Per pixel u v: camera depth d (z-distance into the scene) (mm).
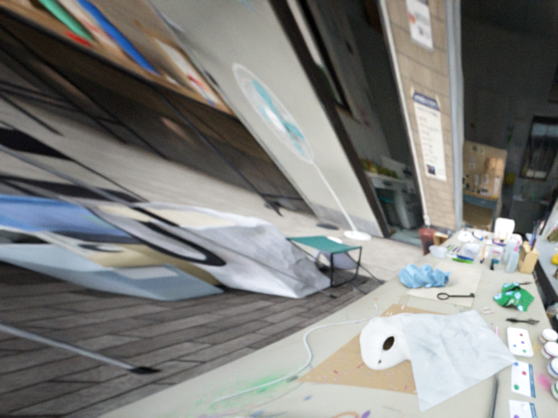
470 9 3494
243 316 1097
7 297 1046
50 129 2378
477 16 3548
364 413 196
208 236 989
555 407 235
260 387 212
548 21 3351
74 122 2745
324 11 2557
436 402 212
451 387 232
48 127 2374
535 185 4595
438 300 405
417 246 2736
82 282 1080
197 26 1837
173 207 1152
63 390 804
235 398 204
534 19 3356
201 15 1806
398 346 249
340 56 2671
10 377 831
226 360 897
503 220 1141
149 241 1080
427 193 2161
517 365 279
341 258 1654
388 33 1628
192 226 1051
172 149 2681
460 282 505
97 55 1827
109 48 2060
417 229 3611
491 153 2820
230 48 1857
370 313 332
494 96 3737
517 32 3586
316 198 2414
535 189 4646
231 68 1914
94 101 2500
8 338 922
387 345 274
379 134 3190
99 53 1820
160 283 1093
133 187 1994
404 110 1804
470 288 484
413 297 402
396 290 415
